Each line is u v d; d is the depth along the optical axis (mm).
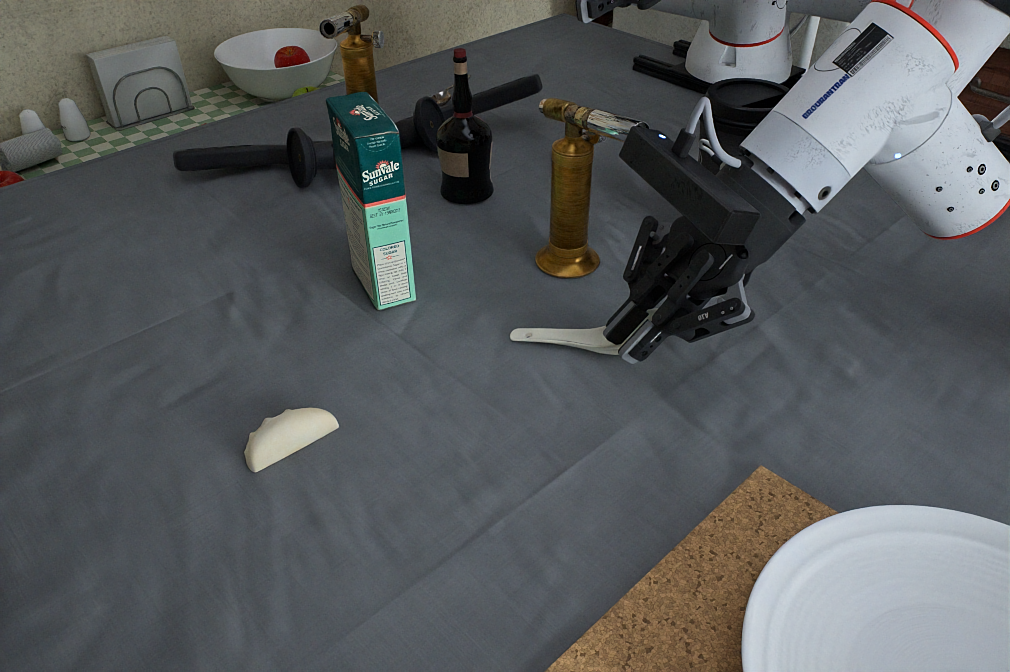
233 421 641
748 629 460
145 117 1477
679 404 654
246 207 909
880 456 609
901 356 700
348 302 766
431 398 661
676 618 498
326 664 479
